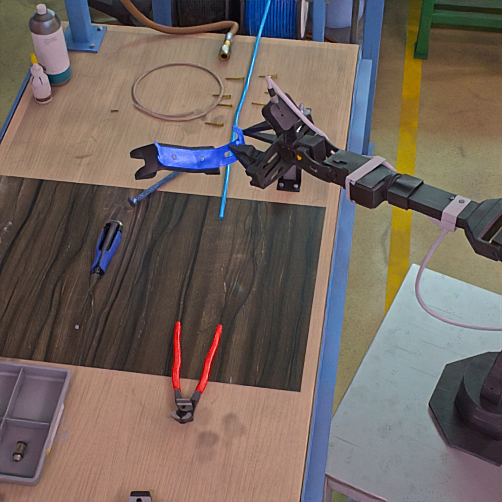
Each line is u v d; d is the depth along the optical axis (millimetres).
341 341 2691
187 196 1856
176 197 1854
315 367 1607
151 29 2188
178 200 1849
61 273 1738
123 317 1675
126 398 1573
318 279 1725
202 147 1662
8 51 3520
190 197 1854
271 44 2149
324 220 1814
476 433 1586
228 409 1557
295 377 1593
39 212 1834
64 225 1812
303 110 1936
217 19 2331
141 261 1754
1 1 3714
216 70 2094
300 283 1718
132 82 2072
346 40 3239
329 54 2125
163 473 1487
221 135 1964
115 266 1747
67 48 2140
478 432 1585
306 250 1766
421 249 2900
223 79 2075
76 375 1602
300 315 1673
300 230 1797
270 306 1686
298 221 1811
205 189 1869
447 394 1634
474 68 3429
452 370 1664
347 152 1471
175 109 2016
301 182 1878
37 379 1594
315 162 1467
